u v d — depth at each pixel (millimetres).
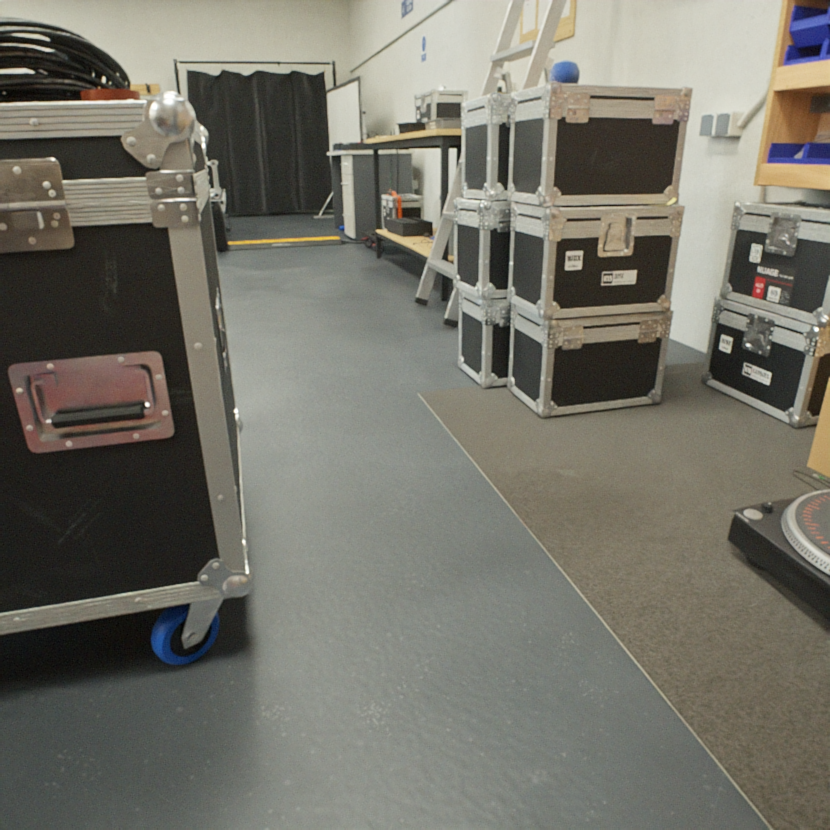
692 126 2195
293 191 7925
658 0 2272
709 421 1677
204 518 788
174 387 716
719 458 1472
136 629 961
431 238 3833
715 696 820
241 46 7349
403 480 1403
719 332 1854
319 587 1056
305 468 1461
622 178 1521
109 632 954
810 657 879
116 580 786
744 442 1552
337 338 2502
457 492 1350
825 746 741
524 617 981
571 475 1404
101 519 751
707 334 2257
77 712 811
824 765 717
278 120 7517
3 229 606
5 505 712
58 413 703
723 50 2007
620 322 1656
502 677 867
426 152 5202
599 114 1447
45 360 666
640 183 1537
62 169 604
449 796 702
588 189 1512
